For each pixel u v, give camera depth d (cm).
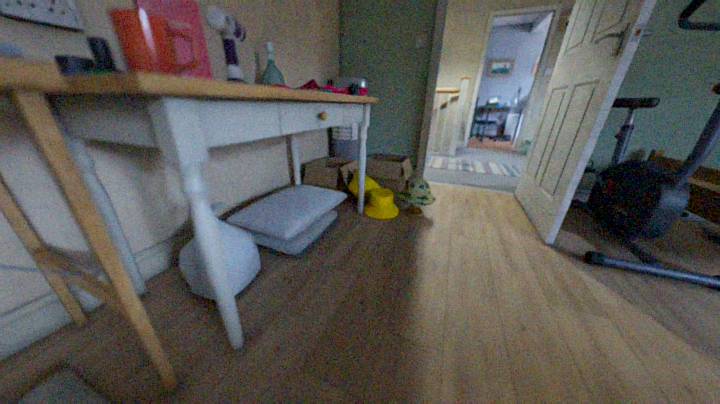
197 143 47.3
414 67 195.4
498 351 71.8
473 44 367.1
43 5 62.1
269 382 62.7
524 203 171.1
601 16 114.2
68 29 68.7
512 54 535.2
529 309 87.0
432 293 93.5
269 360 68.0
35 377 62.7
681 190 101.5
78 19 68.0
